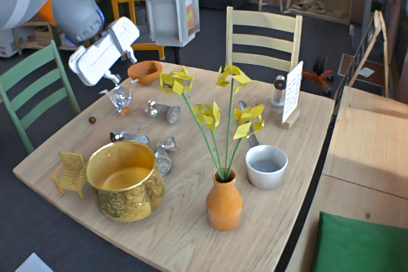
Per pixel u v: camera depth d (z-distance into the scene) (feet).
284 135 2.523
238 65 9.036
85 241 4.418
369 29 5.521
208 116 1.430
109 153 2.003
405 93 5.552
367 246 2.280
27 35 12.077
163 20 5.456
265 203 1.972
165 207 1.987
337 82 8.101
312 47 10.181
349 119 4.236
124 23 2.331
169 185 2.144
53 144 2.570
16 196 5.156
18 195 5.180
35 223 4.656
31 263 2.022
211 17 13.279
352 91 4.884
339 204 3.028
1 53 11.625
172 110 2.614
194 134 2.589
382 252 2.189
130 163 2.135
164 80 1.263
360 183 3.233
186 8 5.412
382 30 4.411
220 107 2.895
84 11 1.954
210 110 1.542
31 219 4.722
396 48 8.265
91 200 2.043
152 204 1.823
